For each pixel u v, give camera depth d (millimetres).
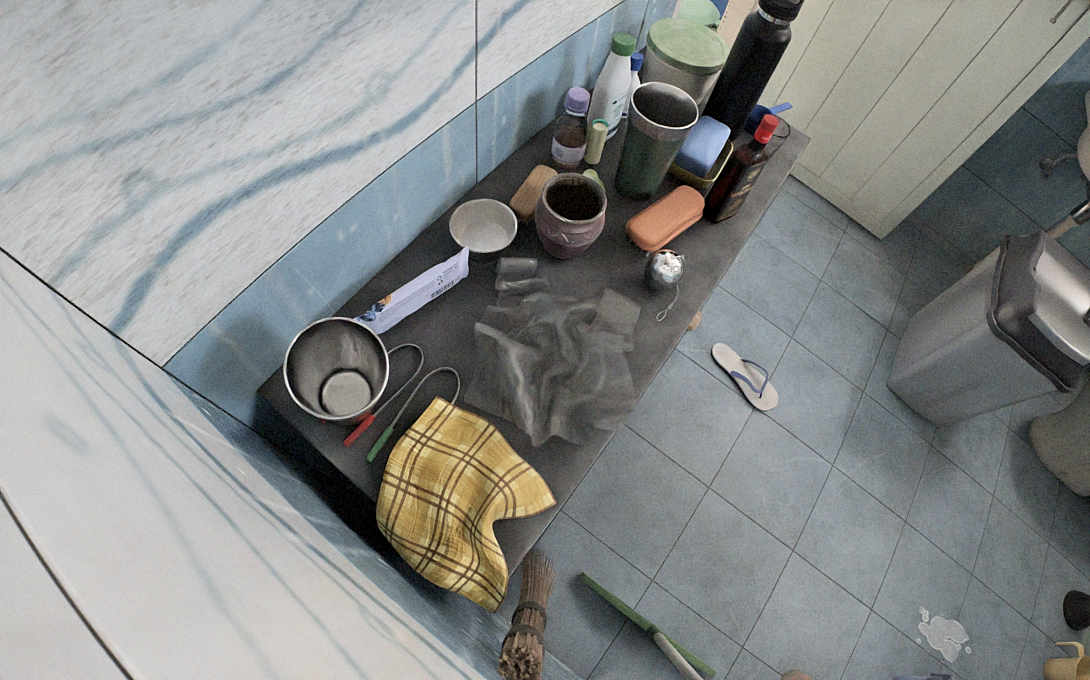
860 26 1285
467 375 580
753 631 1184
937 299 1477
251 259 426
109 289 316
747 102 698
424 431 536
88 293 302
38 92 205
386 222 573
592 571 1215
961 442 1456
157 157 292
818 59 1446
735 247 694
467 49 490
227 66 294
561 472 545
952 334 1268
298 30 320
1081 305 1055
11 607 66
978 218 1666
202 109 298
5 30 174
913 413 1480
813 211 1781
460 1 433
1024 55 1028
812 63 1469
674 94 607
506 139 685
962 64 1161
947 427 1472
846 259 1705
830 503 1337
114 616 90
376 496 516
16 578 73
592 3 626
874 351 1558
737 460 1364
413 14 399
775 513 1313
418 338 592
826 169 1708
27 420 124
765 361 1499
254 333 491
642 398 1412
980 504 1374
